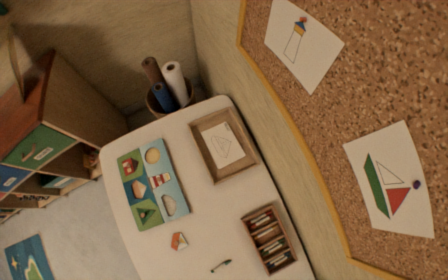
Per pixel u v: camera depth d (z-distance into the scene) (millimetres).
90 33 471
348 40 126
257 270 492
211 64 738
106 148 570
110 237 942
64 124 451
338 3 107
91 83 722
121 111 1088
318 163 285
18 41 246
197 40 776
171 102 764
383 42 91
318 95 216
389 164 137
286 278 485
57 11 285
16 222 831
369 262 199
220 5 360
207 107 629
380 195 160
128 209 521
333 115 205
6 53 232
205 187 556
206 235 517
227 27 398
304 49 194
